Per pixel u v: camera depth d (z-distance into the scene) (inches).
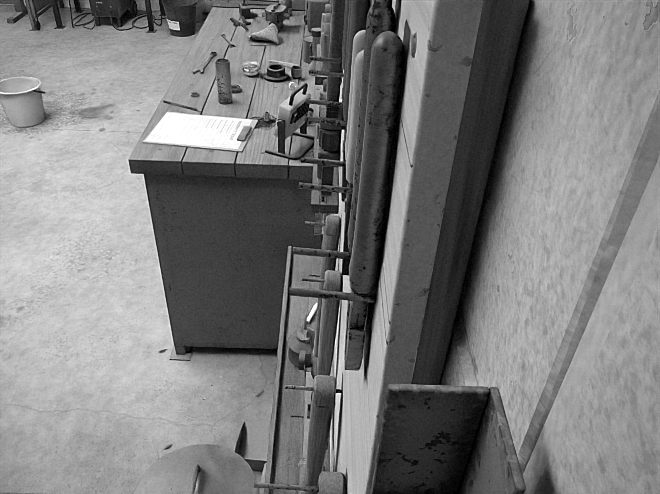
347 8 22.07
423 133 8.53
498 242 9.02
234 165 70.88
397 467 7.98
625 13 5.36
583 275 6.09
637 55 5.14
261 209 75.87
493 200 9.33
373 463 13.66
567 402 6.65
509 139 8.61
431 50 7.80
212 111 81.54
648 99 4.95
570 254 6.42
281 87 88.90
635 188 5.26
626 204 5.38
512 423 8.17
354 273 12.78
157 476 60.86
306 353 58.01
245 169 71.11
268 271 82.21
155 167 71.02
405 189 9.40
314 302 67.00
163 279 83.23
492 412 6.93
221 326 88.87
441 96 8.19
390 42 9.60
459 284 10.71
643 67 5.04
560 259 6.68
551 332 6.89
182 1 211.60
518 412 7.94
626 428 5.12
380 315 12.43
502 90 8.46
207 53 98.92
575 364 6.47
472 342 10.39
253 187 73.86
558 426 6.87
